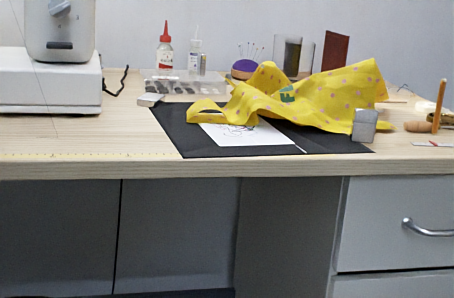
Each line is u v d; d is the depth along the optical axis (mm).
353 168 929
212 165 873
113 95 1129
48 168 819
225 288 1625
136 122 1013
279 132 1020
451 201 1017
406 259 1033
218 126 1026
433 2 1593
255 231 1445
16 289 1571
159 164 854
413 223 994
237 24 1490
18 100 975
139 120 1026
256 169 892
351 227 987
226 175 883
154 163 852
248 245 1502
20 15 1368
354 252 1003
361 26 1567
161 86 1244
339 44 1422
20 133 912
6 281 1557
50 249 1558
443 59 1652
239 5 1476
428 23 1608
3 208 1496
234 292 1617
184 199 1602
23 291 1577
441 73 1664
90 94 998
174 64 1484
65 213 1538
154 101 1102
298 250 1169
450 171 973
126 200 1565
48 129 941
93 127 969
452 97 1695
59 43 977
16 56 1048
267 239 1356
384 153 959
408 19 1591
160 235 1618
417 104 1242
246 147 932
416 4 1583
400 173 952
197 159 867
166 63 1375
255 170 892
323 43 1557
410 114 1213
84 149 867
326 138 1010
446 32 1628
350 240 994
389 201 988
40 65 995
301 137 1004
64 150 857
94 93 999
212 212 1633
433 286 1065
